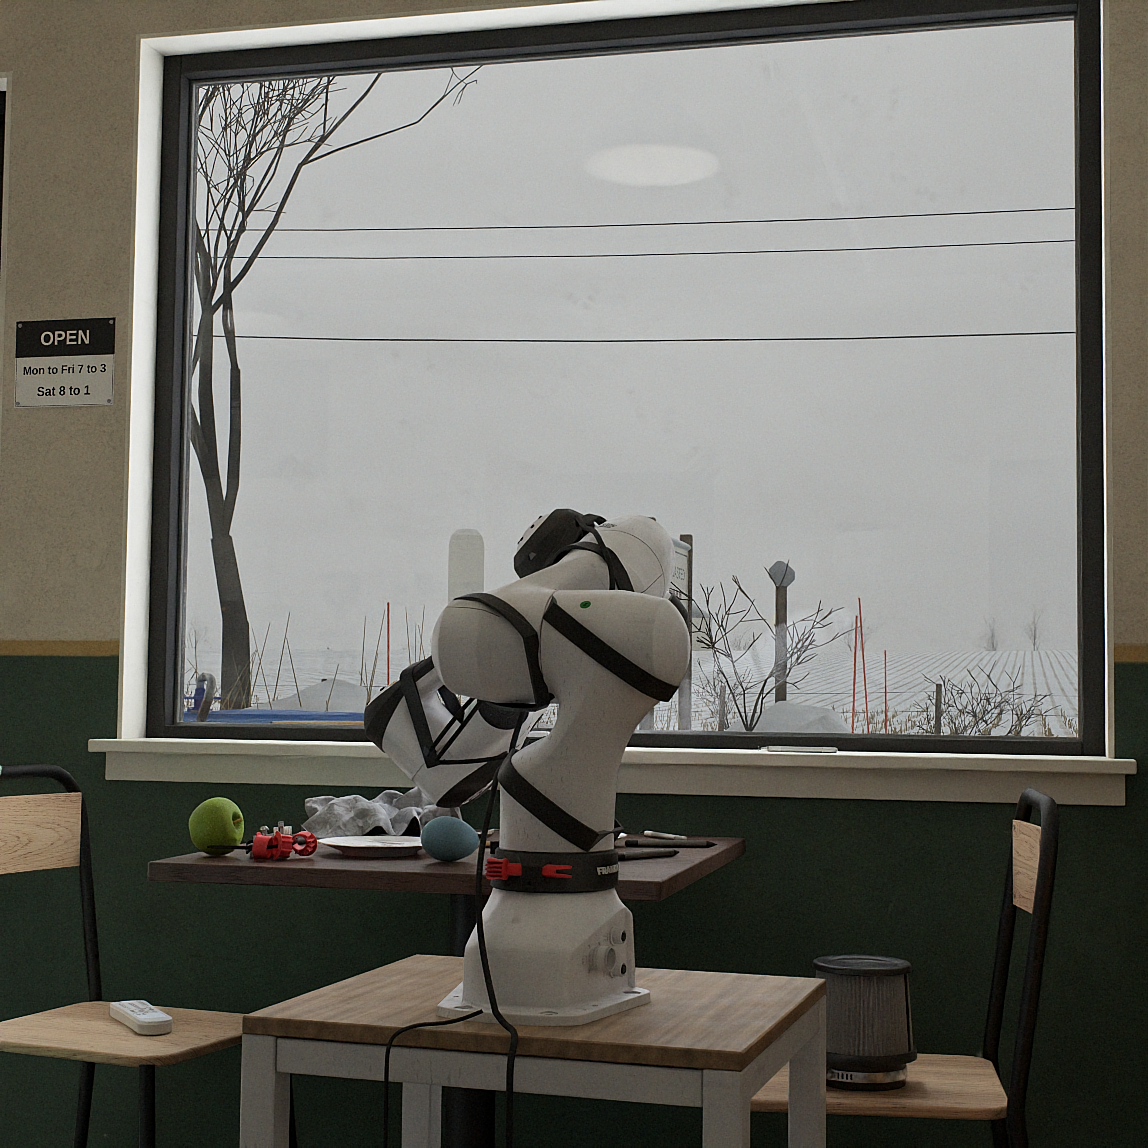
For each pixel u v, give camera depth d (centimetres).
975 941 282.5
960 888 283.5
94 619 323.0
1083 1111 277.0
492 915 165.7
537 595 172.9
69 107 330.8
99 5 330.7
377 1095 304.5
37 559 326.5
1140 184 283.7
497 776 172.3
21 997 321.7
